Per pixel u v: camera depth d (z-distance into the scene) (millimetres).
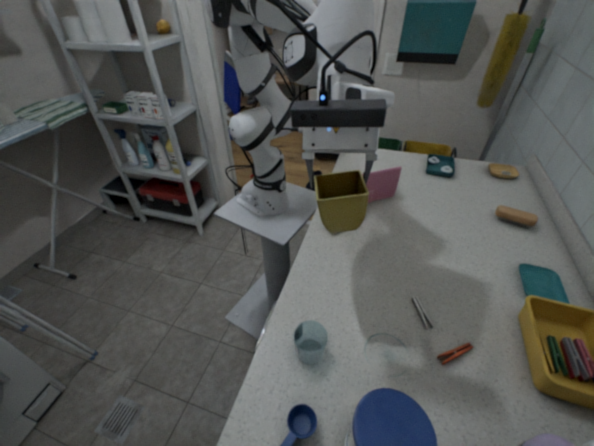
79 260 2009
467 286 663
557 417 470
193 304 1715
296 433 460
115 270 1931
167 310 1690
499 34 1128
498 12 1138
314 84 560
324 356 555
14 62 1677
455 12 1118
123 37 1425
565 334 569
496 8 1133
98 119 1763
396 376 524
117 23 1385
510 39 1102
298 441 457
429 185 967
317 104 394
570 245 727
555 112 935
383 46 1329
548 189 866
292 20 423
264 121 917
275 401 500
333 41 448
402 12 1233
